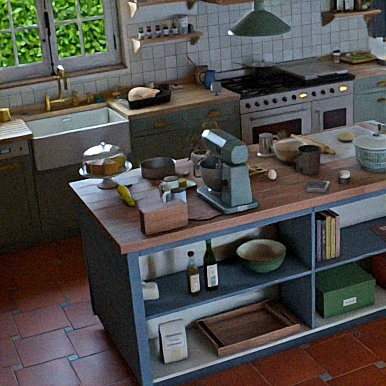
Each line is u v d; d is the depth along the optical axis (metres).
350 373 3.854
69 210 5.589
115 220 3.659
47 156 5.337
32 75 5.871
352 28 6.799
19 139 5.222
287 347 4.105
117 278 3.710
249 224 3.670
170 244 3.525
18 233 5.474
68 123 5.830
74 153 5.413
